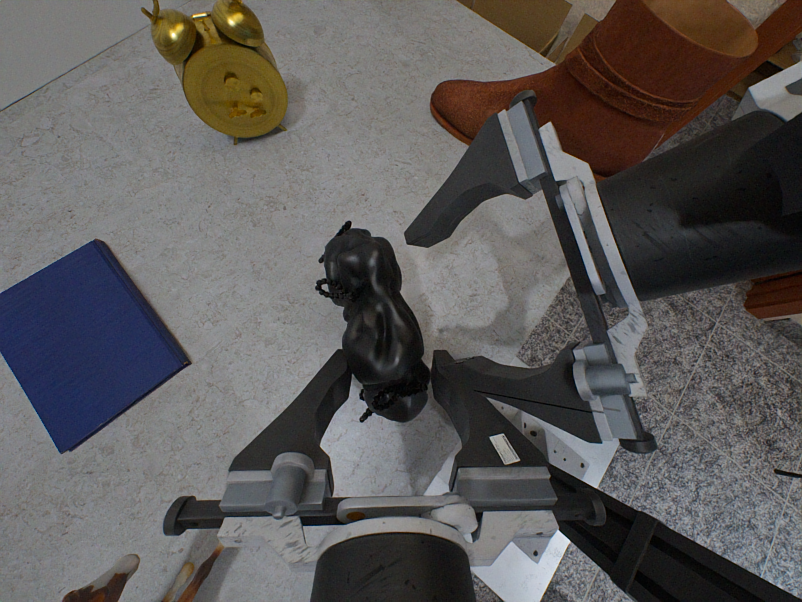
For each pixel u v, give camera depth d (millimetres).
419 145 407
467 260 365
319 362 318
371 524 91
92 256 319
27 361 287
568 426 129
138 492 274
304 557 100
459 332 339
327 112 409
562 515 119
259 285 336
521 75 458
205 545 268
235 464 119
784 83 87
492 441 133
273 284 338
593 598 886
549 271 370
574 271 132
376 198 379
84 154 363
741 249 87
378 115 415
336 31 452
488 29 483
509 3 931
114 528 266
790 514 995
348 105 416
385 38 456
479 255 368
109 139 371
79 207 344
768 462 1036
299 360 317
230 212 357
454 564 88
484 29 479
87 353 293
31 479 271
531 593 484
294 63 428
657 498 975
